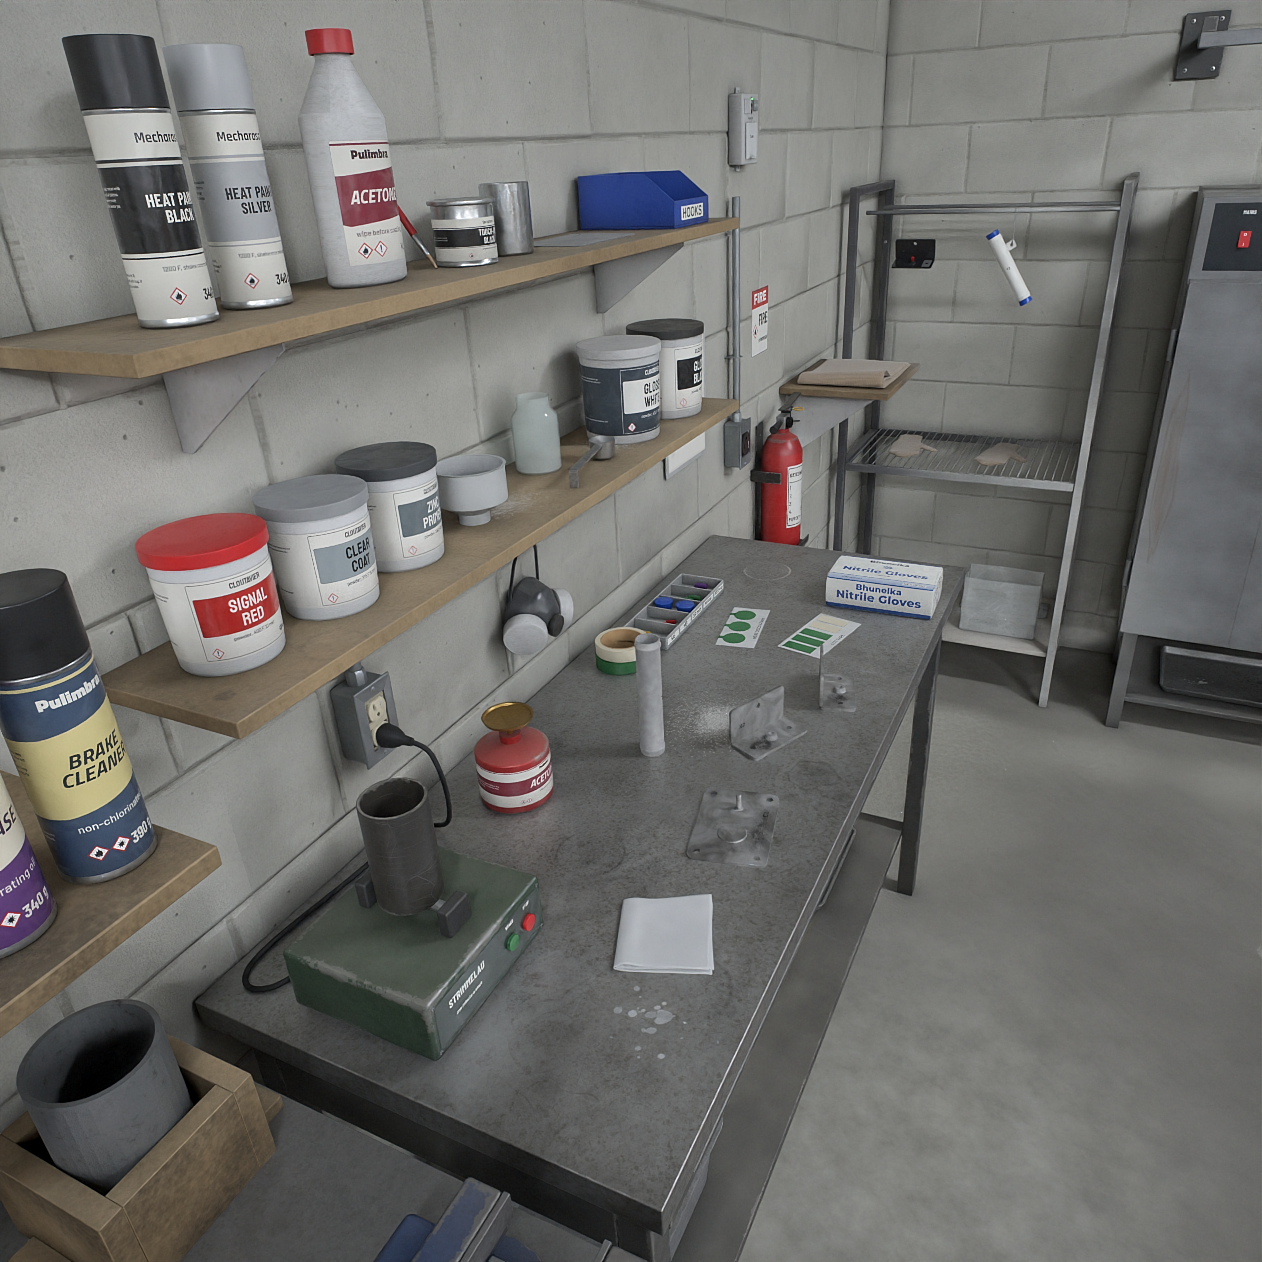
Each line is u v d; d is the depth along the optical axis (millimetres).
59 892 664
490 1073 1011
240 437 1052
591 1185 905
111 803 655
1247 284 2407
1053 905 2437
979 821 2746
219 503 1041
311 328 857
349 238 987
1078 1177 1806
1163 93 2809
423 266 1180
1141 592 2836
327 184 961
